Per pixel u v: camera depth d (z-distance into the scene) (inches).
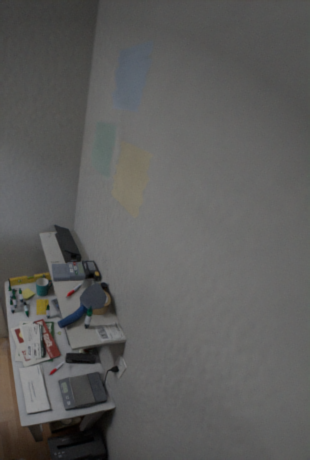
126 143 20.24
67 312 34.25
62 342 48.18
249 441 13.05
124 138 20.24
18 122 26.64
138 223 23.18
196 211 14.57
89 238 40.05
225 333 14.75
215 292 14.99
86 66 19.91
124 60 13.82
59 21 13.52
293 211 7.53
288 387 9.96
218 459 16.34
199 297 16.84
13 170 34.14
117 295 33.11
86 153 31.76
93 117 25.32
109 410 45.83
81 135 30.69
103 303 32.97
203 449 18.37
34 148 31.38
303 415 8.92
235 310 13.45
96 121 24.92
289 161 6.54
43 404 40.05
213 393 16.77
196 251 15.91
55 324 50.59
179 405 21.87
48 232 48.34
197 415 19.08
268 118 6.30
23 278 55.29
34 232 47.46
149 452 29.84
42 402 40.23
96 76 20.00
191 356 19.14
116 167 24.09
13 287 55.99
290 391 9.83
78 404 39.67
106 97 20.11
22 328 48.42
